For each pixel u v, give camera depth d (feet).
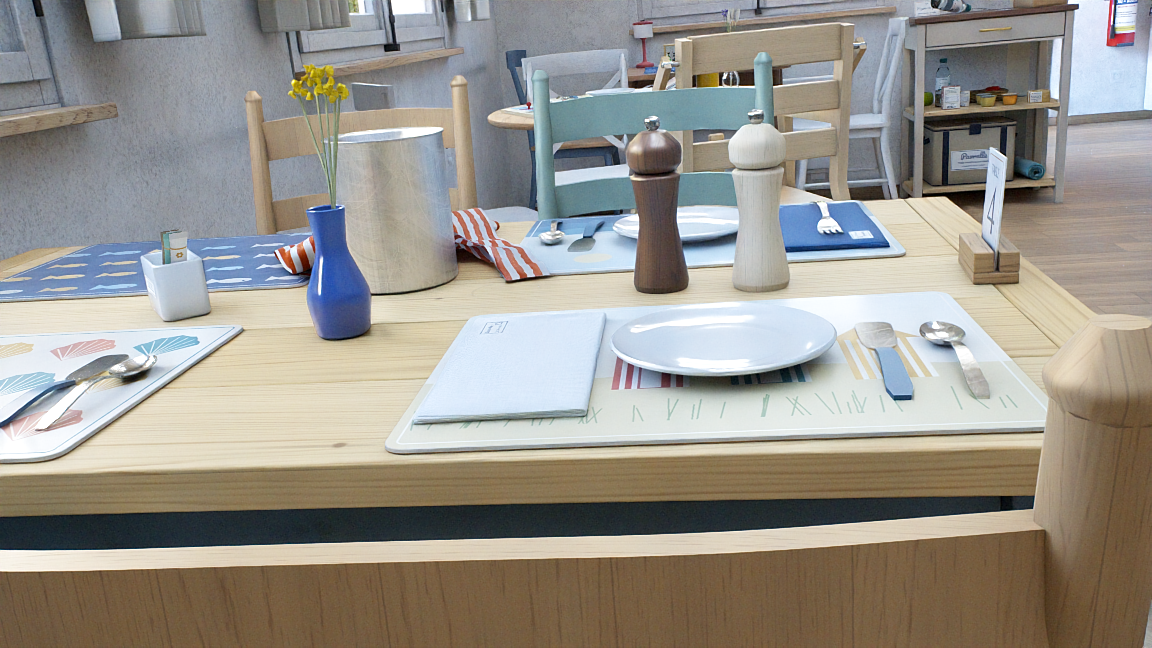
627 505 2.216
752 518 2.190
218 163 7.255
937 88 15.778
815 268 3.200
